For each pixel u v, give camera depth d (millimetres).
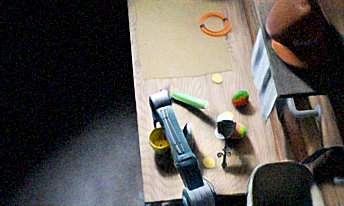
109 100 3294
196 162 1619
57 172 3034
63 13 3651
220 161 2157
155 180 2107
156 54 2429
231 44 2471
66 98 3294
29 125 3189
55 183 2999
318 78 1442
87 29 3582
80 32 3568
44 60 3441
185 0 2605
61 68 3411
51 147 3116
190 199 1584
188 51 2441
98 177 3024
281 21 1453
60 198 2953
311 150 1762
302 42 1445
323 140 1642
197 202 1585
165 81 2355
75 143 3133
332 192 1602
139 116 2258
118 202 2949
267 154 2178
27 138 3143
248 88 2345
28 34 3549
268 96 1858
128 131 3183
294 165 1777
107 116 3234
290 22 1435
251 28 2467
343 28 1422
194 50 2445
